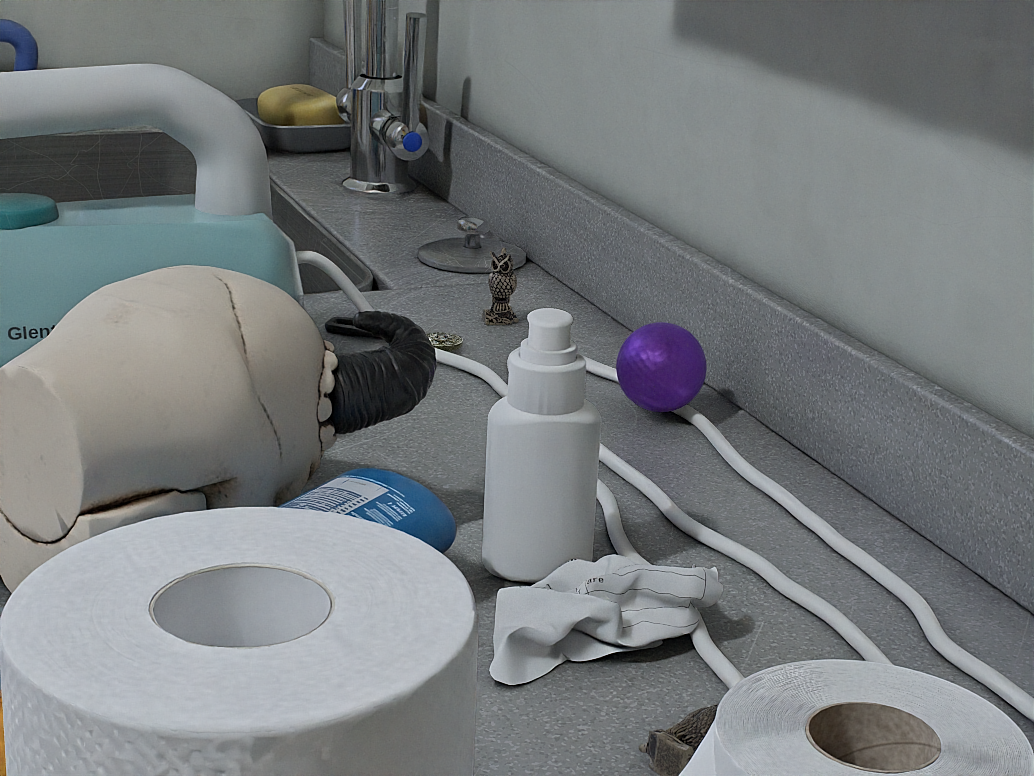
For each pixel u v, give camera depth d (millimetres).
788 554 684
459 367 873
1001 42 653
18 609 387
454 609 394
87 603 391
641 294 933
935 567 679
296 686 360
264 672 365
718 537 682
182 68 1491
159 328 598
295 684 361
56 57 1448
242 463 609
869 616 636
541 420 623
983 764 409
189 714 349
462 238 1096
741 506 728
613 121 980
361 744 355
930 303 710
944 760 410
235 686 359
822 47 770
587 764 532
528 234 1078
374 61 1201
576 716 559
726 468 767
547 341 622
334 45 1497
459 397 839
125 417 578
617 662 594
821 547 692
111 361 583
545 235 1052
